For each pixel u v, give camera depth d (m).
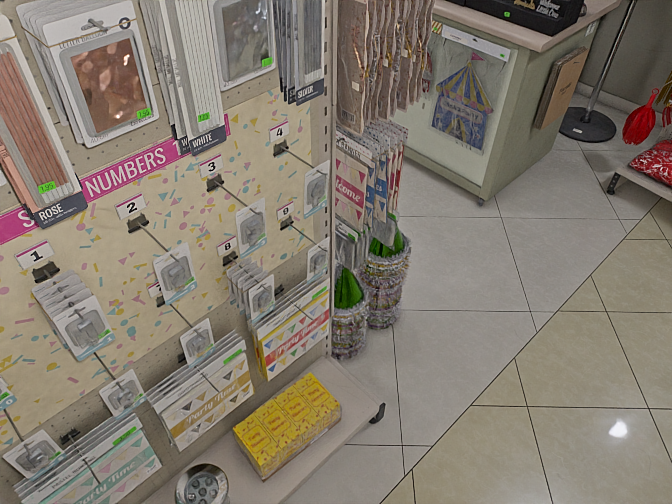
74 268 0.932
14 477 1.106
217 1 0.743
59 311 0.836
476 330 2.180
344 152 1.412
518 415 1.918
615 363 2.073
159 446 1.444
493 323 2.205
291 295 1.420
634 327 2.194
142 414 1.309
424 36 1.198
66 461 1.122
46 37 0.611
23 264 0.854
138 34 0.689
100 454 1.148
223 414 1.438
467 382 2.012
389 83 1.198
